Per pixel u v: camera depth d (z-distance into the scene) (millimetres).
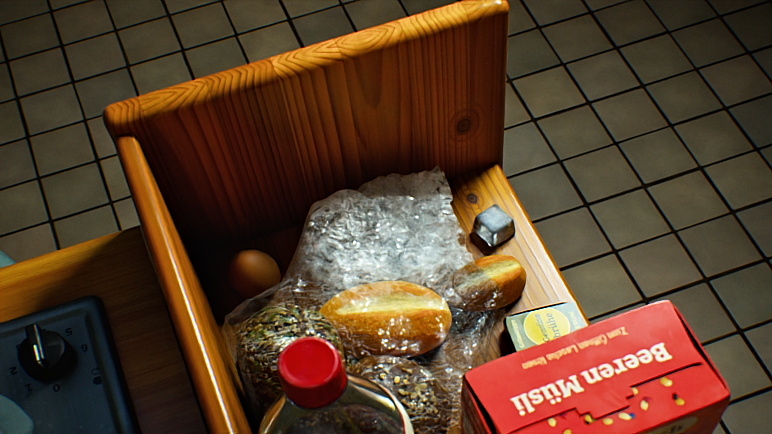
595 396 582
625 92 2011
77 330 827
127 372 809
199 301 765
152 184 755
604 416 577
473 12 803
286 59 786
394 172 937
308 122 837
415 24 798
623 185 1897
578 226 1855
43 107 2070
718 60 2040
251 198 896
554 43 2085
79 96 2080
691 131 1952
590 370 590
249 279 878
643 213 1863
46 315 833
